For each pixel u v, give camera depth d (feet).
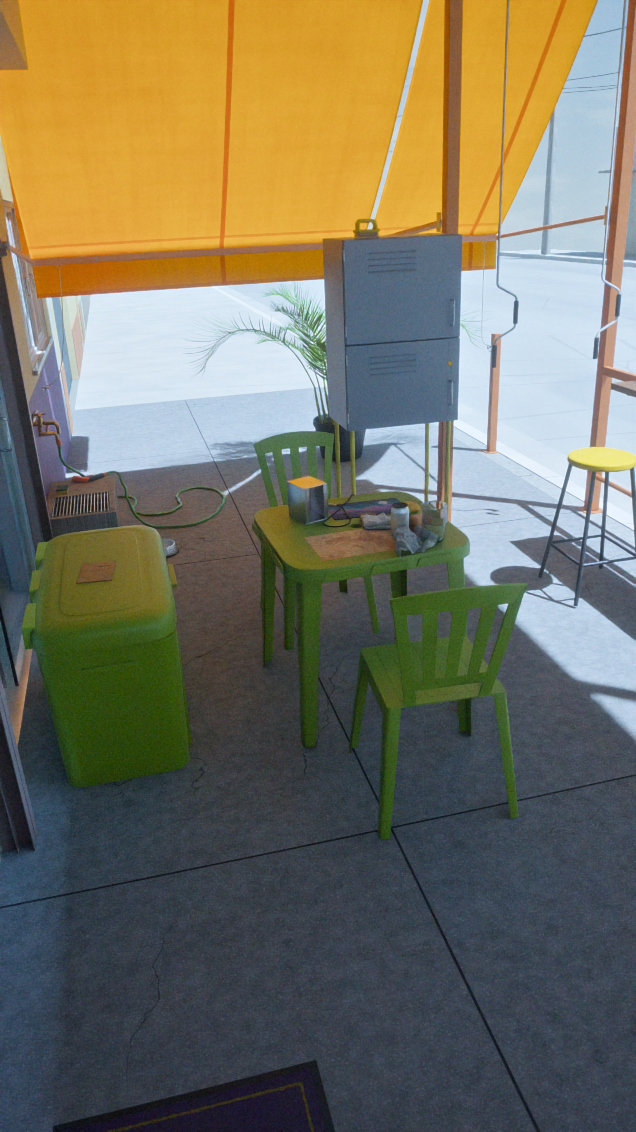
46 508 13.870
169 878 7.931
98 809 8.910
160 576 9.580
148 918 7.479
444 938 7.137
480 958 6.926
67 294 17.366
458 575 9.595
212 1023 6.461
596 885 7.614
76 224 16.274
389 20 13.698
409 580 14.078
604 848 8.049
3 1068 6.158
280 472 12.568
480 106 15.609
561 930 7.156
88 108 13.986
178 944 7.194
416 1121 5.679
